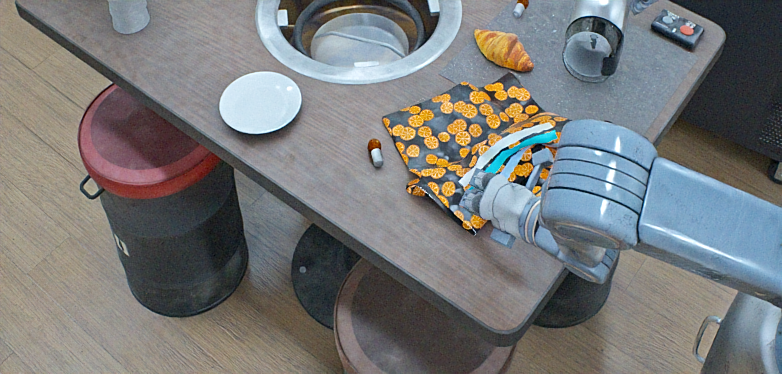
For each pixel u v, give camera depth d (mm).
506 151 1376
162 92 1539
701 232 807
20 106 2586
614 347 2060
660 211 805
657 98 1521
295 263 2208
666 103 1515
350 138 1465
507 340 1238
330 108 1510
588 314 2096
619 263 2213
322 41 1794
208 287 2082
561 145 835
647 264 2211
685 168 817
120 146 1840
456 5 1680
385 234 1340
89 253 2241
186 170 1814
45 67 2694
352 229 1346
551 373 2019
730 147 2464
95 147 1843
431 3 1697
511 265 1302
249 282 2184
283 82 1532
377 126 1482
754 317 1080
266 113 1495
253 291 2168
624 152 796
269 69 1573
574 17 1535
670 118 1493
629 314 2117
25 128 2528
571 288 1992
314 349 2064
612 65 1490
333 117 1496
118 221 1923
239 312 2130
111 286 2177
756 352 1058
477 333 1258
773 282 814
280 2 1706
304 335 2088
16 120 2549
